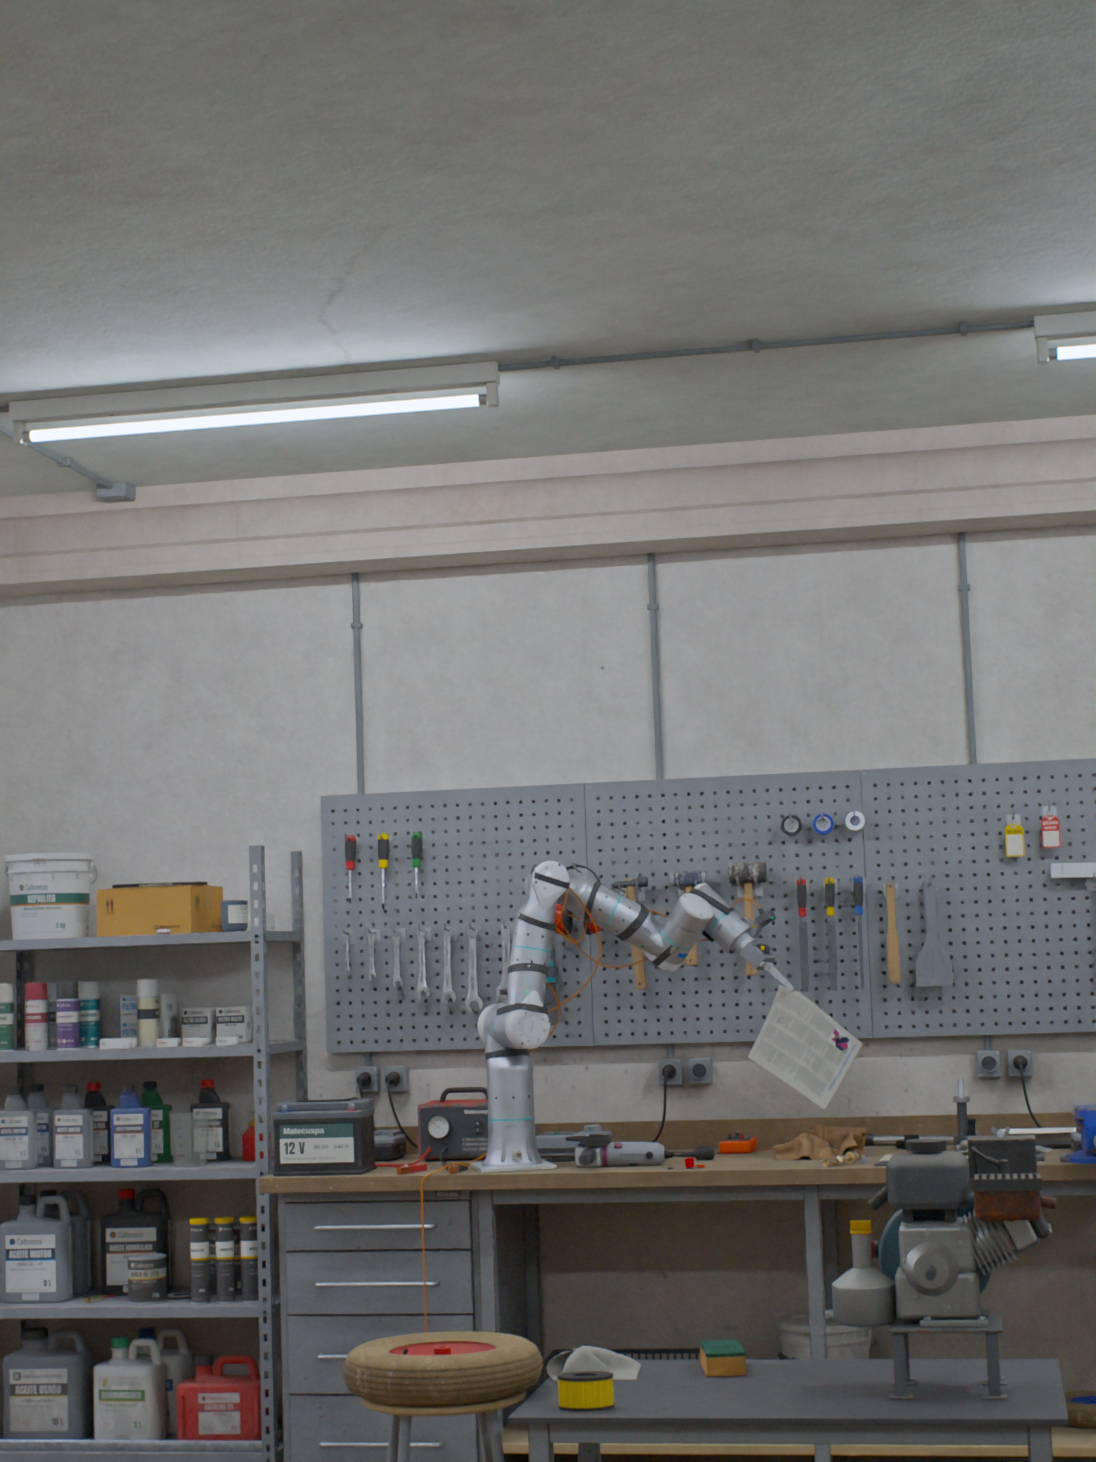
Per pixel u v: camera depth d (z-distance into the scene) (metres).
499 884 6.784
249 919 6.778
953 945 6.522
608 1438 4.224
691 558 6.809
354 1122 6.154
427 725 6.916
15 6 3.436
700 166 4.234
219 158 4.107
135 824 7.062
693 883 6.612
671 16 3.555
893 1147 6.426
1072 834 6.487
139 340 5.265
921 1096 6.548
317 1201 6.179
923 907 6.547
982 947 6.507
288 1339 6.159
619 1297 6.660
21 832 7.130
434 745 6.906
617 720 6.808
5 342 5.244
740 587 6.773
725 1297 6.603
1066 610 6.590
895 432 6.431
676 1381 4.530
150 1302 6.553
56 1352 6.669
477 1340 4.605
